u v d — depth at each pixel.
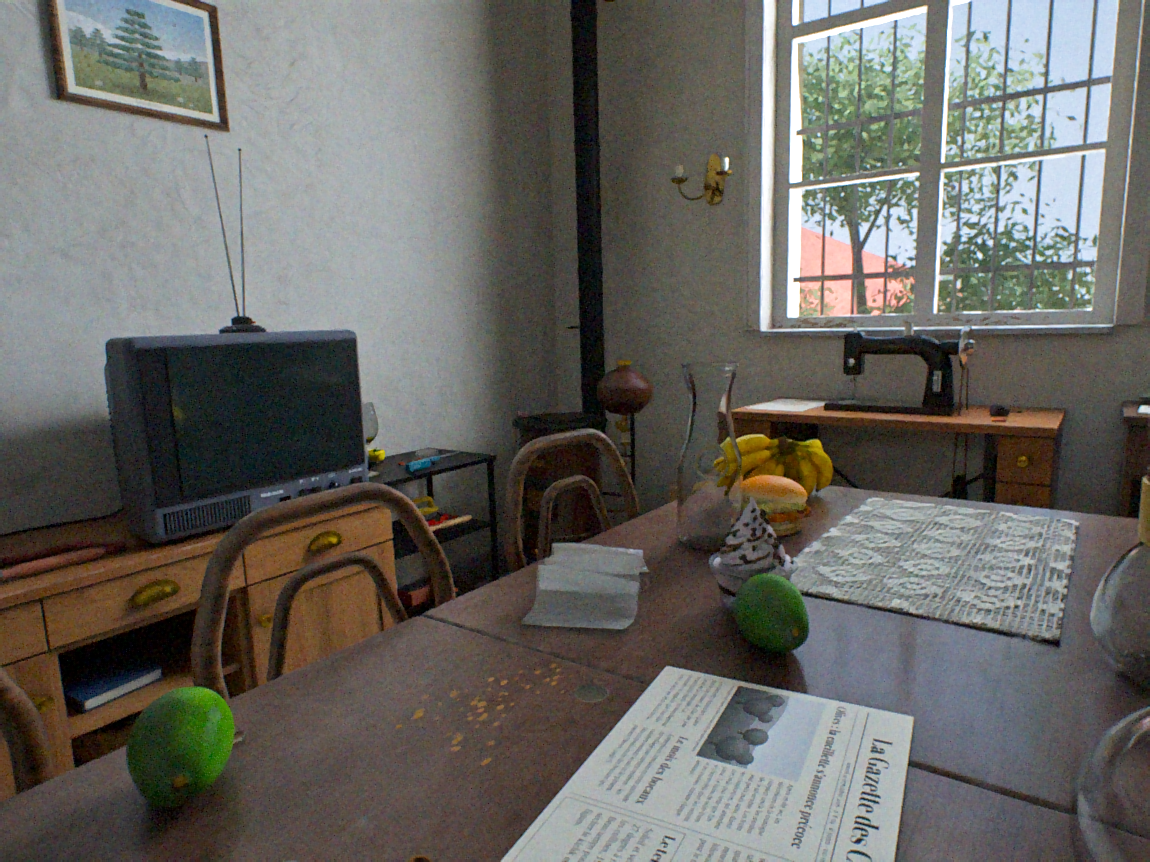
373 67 2.486
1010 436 1.997
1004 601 0.817
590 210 2.907
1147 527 0.623
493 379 3.084
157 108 1.941
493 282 3.041
